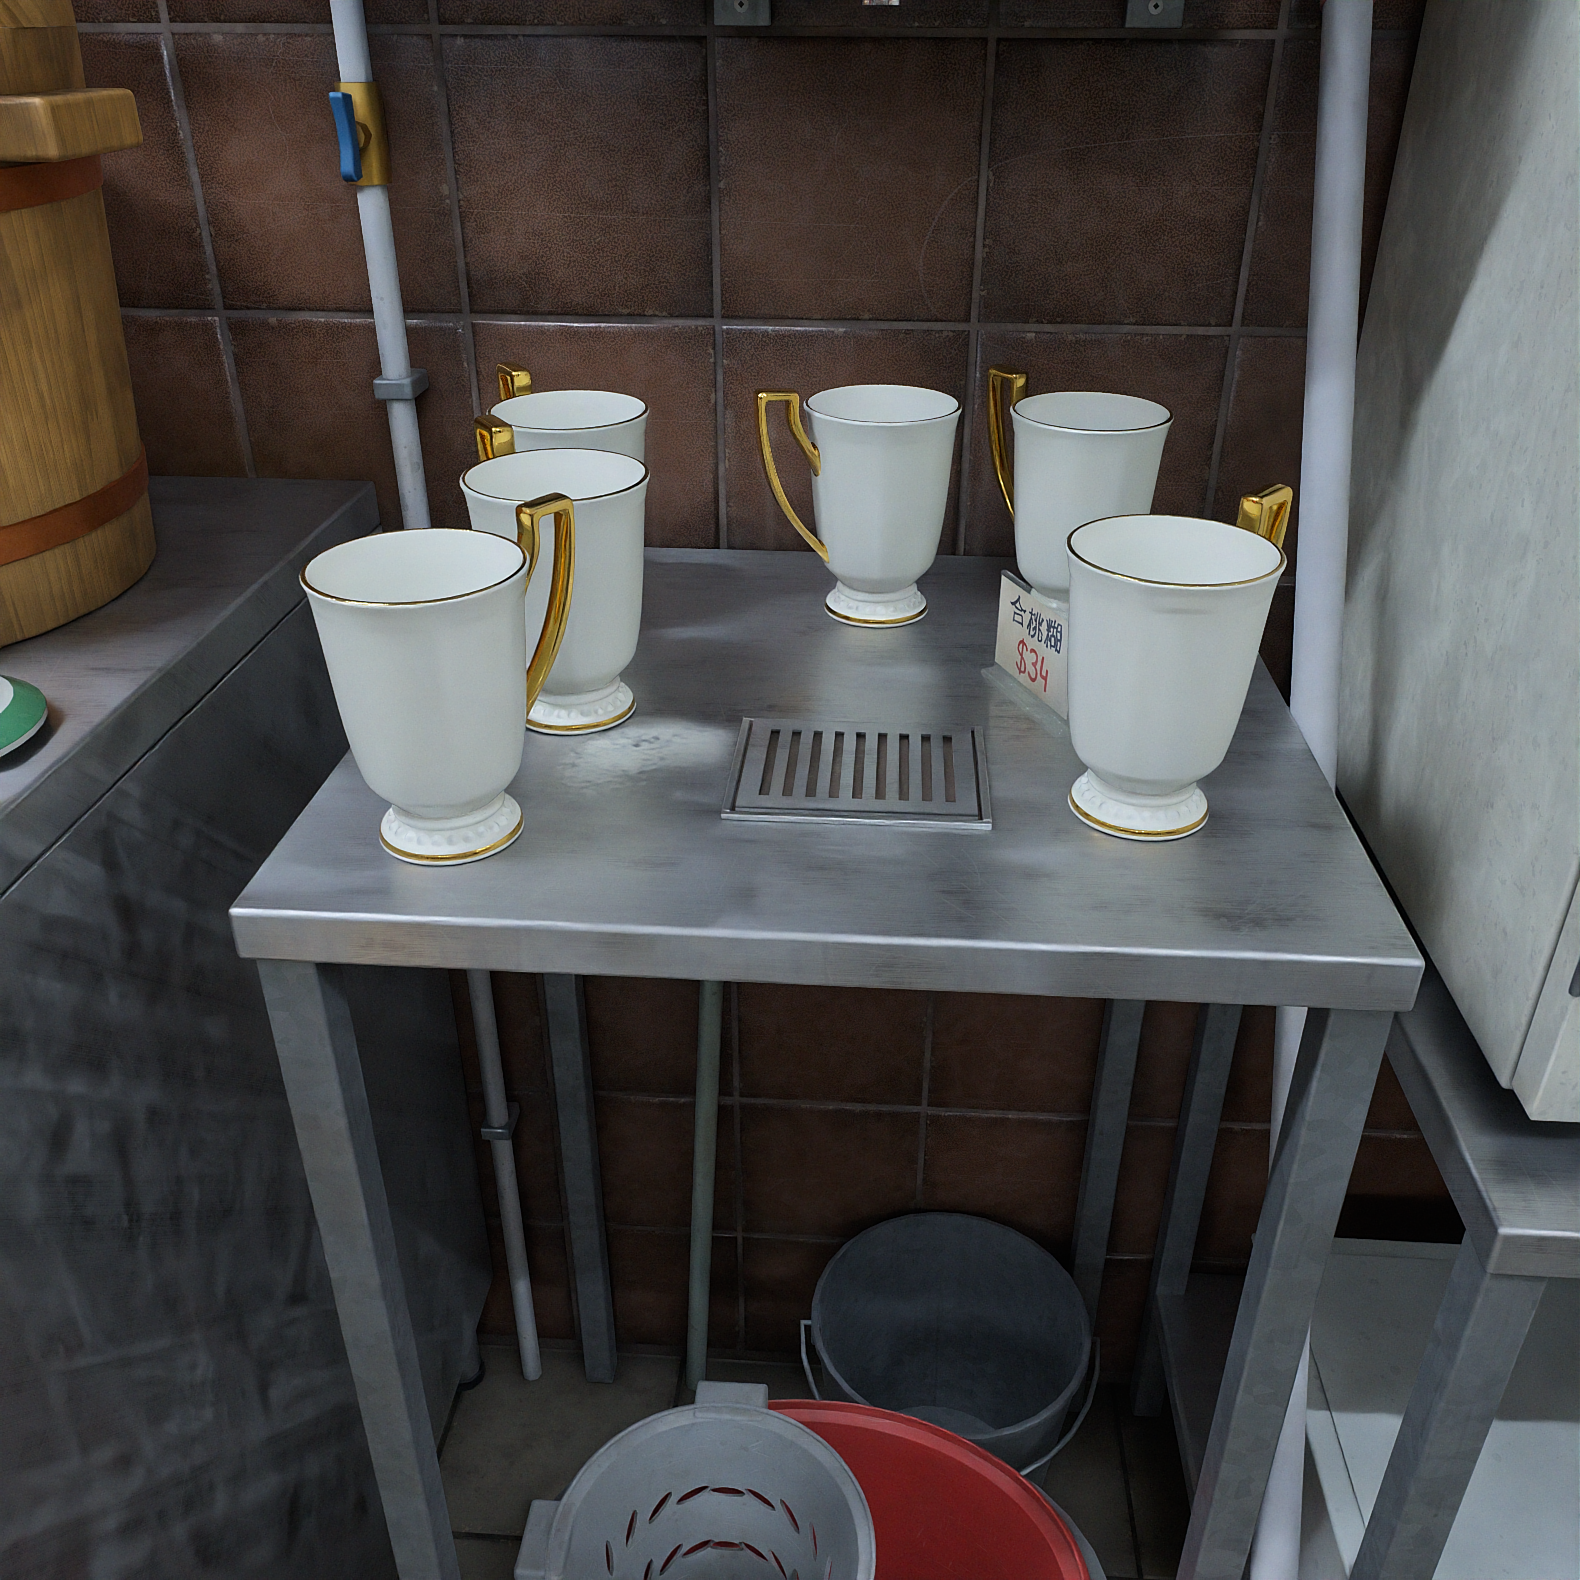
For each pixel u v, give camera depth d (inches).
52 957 22.48
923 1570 40.59
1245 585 20.80
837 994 42.99
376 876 22.42
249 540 31.68
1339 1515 32.42
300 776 31.82
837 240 32.25
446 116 31.61
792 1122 45.69
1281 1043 27.95
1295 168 30.87
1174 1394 43.32
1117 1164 43.93
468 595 20.24
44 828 22.13
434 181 32.22
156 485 35.25
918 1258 47.14
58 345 25.66
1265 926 21.30
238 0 30.67
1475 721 24.61
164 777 25.78
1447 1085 24.04
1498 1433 34.23
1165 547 23.64
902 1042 43.74
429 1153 42.23
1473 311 25.35
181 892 26.57
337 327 34.01
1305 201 31.19
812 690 28.56
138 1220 25.44
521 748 22.80
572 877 22.41
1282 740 26.70
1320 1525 33.71
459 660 20.73
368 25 30.81
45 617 26.82
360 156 30.68
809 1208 47.55
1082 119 30.68
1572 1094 21.83
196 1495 28.09
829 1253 48.56
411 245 32.95
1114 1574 44.73
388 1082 38.40
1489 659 24.14
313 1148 24.27
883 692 28.49
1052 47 30.04
